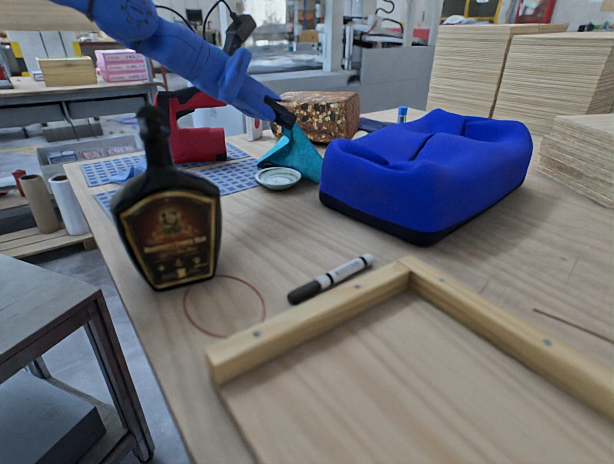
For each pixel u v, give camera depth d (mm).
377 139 745
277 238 613
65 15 1825
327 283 490
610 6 7214
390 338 401
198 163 925
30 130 4124
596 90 1050
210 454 308
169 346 410
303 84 2371
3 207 2002
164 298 481
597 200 734
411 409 328
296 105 1019
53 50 3469
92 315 767
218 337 422
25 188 1858
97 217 677
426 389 346
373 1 10979
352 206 649
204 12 8526
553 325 440
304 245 595
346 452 295
